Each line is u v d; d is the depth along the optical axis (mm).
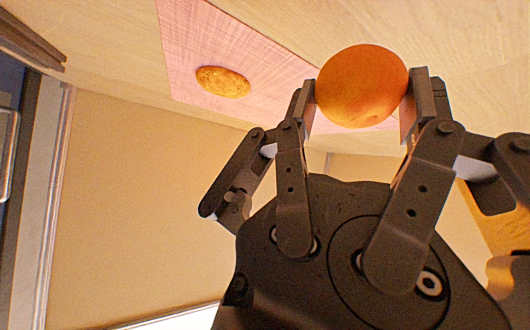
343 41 137
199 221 673
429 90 69
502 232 50
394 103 79
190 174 638
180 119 602
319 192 66
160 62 230
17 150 486
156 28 160
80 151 479
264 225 67
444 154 55
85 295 516
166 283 634
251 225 69
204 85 243
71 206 481
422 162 52
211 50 180
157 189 589
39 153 574
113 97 503
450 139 56
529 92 150
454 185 523
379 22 113
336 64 83
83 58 257
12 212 500
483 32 104
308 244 51
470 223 481
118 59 241
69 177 473
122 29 170
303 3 110
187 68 232
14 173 488
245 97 311
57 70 248
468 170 60
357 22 116
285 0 110
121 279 560
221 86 234
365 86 75
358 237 53
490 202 58
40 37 207
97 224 515
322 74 91
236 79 222
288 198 63
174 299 654
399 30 116
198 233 676
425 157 57
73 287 500
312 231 57
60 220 472
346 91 80
